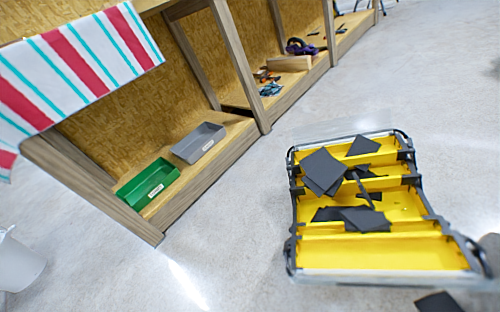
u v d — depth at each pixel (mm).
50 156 674
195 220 1064
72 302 953
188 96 1517
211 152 1184
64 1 977
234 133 1252
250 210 992
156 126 1411
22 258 1106
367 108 1253
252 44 1807
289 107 1573
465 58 1285
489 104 972
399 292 599
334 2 2450
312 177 758
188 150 1284
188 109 1542
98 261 1084
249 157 1293
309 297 663
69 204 1628
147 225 966
